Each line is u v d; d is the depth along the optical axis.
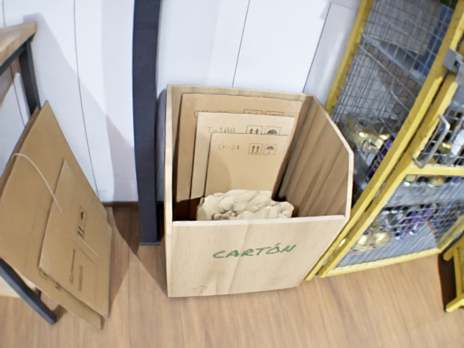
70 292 0.765
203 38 0.829
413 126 0.634
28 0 0.600
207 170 1.107
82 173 1.058
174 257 0.834
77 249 0.878
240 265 0.927
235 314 1.060
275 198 1.374
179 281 0.956
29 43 0.668
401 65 0.652
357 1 0.773
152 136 0.826
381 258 1.206
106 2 0.684
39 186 0.732
